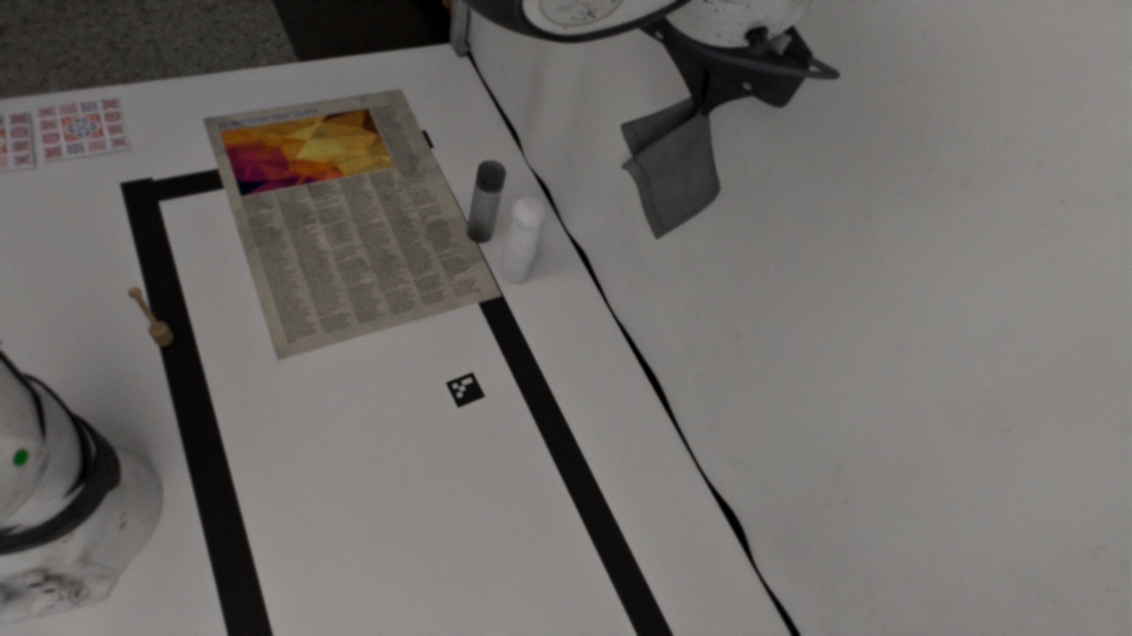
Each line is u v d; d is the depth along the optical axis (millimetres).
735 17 319
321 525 728
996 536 502
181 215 890
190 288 839
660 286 826
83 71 1943
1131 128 357
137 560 677
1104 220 382
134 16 2092
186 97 993
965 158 441
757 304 672
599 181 888
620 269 898
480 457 802
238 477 736
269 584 690
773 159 598
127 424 742
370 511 746
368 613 694
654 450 852
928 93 454
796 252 605
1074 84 375
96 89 968
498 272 945
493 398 845
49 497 538
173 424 751
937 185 463
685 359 828
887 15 465
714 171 596
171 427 749
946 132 448
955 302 476
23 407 409
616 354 914
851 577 660
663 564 781
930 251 481
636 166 522
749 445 746
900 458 567
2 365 422
